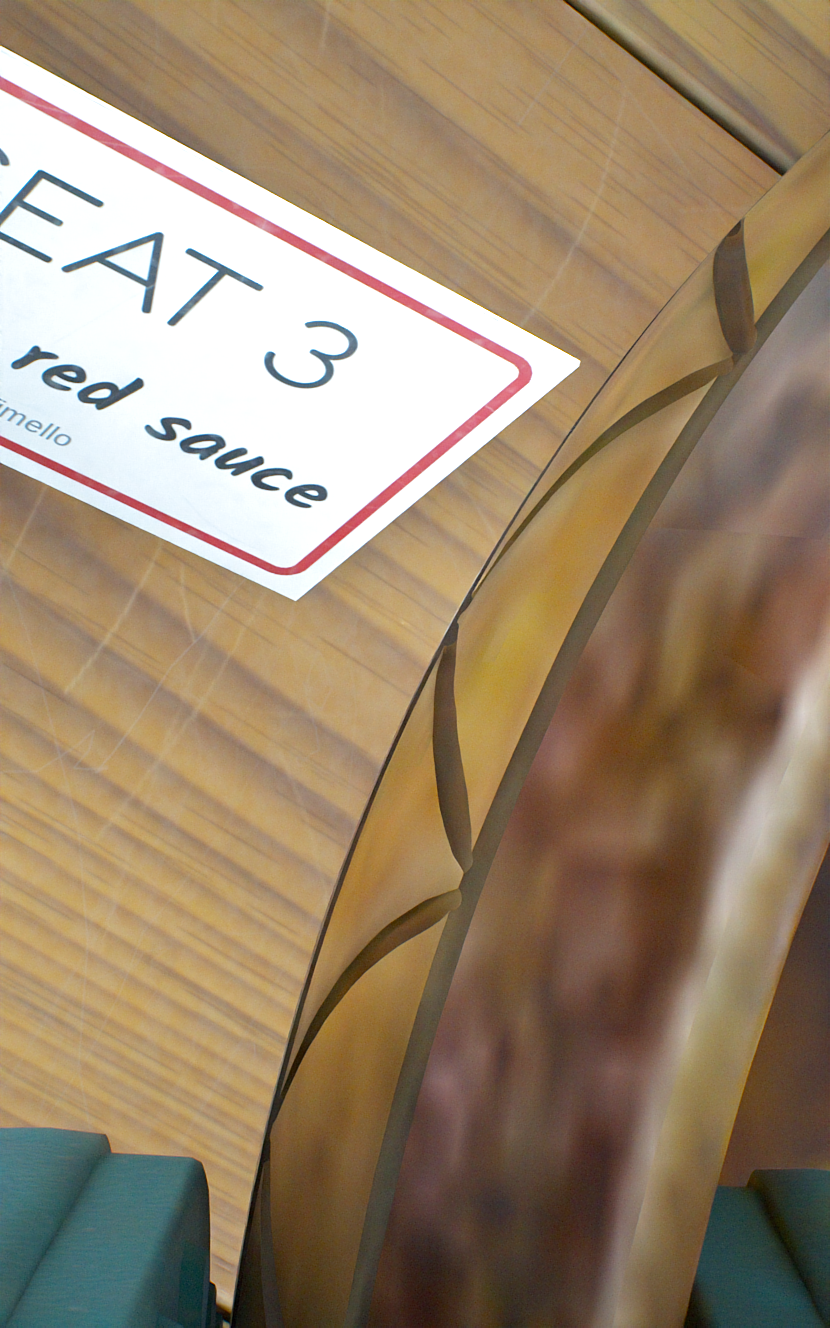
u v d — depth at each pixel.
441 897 0.085
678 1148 0.071
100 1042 0.338
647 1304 0.071
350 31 0.373
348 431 0.332
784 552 0.077
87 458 0.339
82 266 0.312
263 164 0.364
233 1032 0.348
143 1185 0.090
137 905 0.343
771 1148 0.136
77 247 0.310
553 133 0.388
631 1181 0.071
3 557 0.339
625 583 0.083
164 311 0.317
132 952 0.342
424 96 0.378
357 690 0.362
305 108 0.368
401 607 0.367
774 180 0.408
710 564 0.079
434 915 0.086
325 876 0.357
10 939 0.334
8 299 0.317
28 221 0.307
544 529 0.091
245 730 0.353
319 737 0.359
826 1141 0.138
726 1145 0.072
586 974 0.076
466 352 0.320
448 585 0.371
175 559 0.351
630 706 0.079
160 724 0.347
